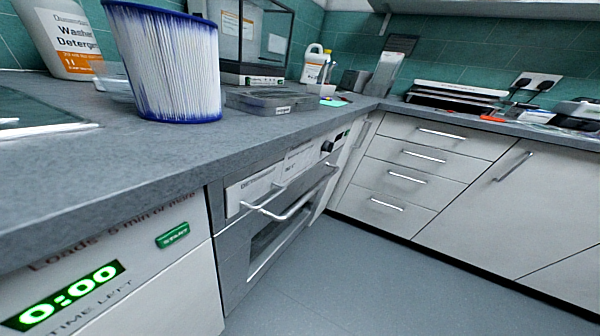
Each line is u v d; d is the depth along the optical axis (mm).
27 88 310
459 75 1080
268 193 378
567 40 864
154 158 168
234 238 353
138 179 140
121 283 190
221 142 219
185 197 203
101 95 331
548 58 913
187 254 259
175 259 241
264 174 320
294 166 421
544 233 791
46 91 309
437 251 1142
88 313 176
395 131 846
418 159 863
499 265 945
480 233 907
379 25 1123
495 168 753
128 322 228
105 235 153
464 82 1085
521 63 958
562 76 917
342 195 1160
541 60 925
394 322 804
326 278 936
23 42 412
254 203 349
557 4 726
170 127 239
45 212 104
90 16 467
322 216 1329
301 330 738
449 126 750
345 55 1276
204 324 455
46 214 103
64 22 348
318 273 954
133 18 183
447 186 866
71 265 143
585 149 607
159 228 195
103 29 494
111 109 271
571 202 703
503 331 828
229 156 197
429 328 801
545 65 928
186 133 229
